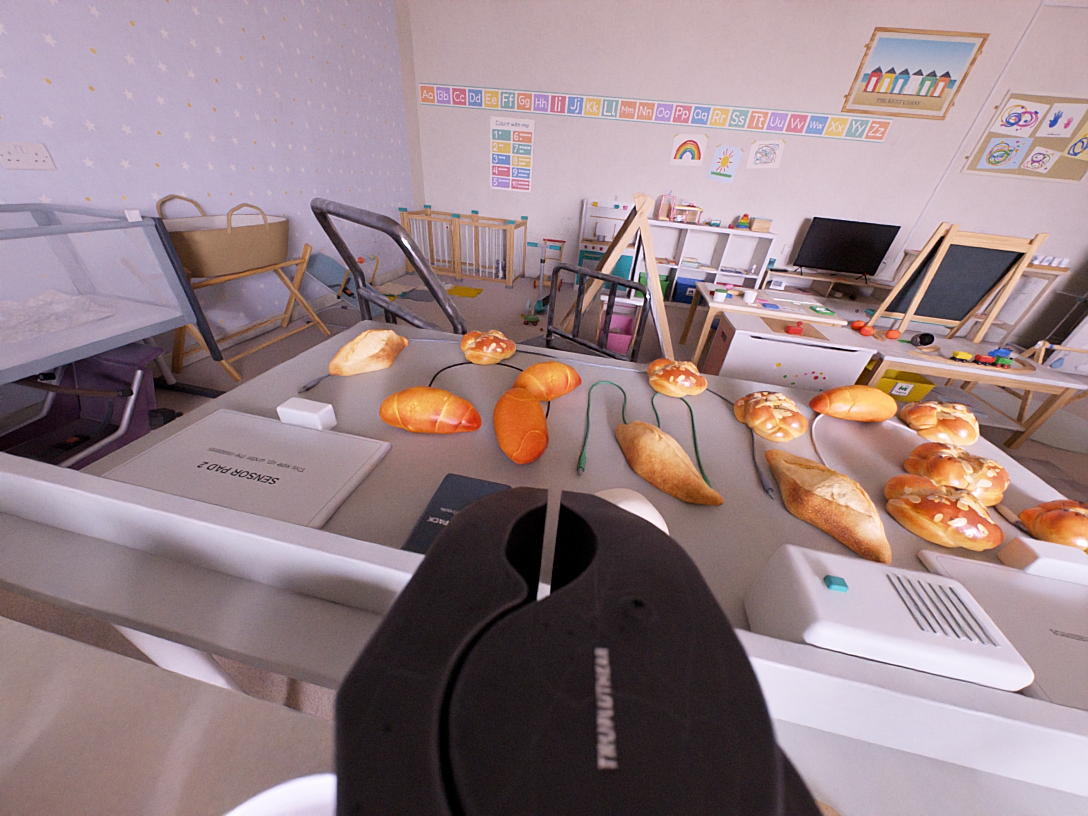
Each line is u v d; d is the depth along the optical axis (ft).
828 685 0.723
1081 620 1.068
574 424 1.763
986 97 9.332
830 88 9.811
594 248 12.206
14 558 0.989
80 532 1.057
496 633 0.195
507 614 0.216
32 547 1.020
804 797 0.170
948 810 0.727
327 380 1.908
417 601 0.212
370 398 1.800
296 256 8.378
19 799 0.635
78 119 4.720
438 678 0.166
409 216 11.840
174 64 5.585
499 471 1.444
